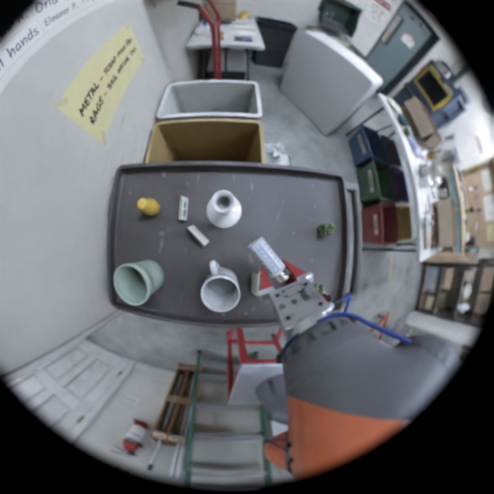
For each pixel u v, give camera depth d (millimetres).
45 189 178
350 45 944
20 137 92
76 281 250
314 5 578
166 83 689
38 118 120
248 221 413
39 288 135
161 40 467
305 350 90
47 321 123
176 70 774
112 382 586
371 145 1273
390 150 1234
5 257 70
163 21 392
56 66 100
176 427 315
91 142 302
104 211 391
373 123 1535
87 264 303
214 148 846
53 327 132
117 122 395
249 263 396
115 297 362
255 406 486
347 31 750
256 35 800
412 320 868
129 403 427
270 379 410
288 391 68
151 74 511
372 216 1124
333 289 379
